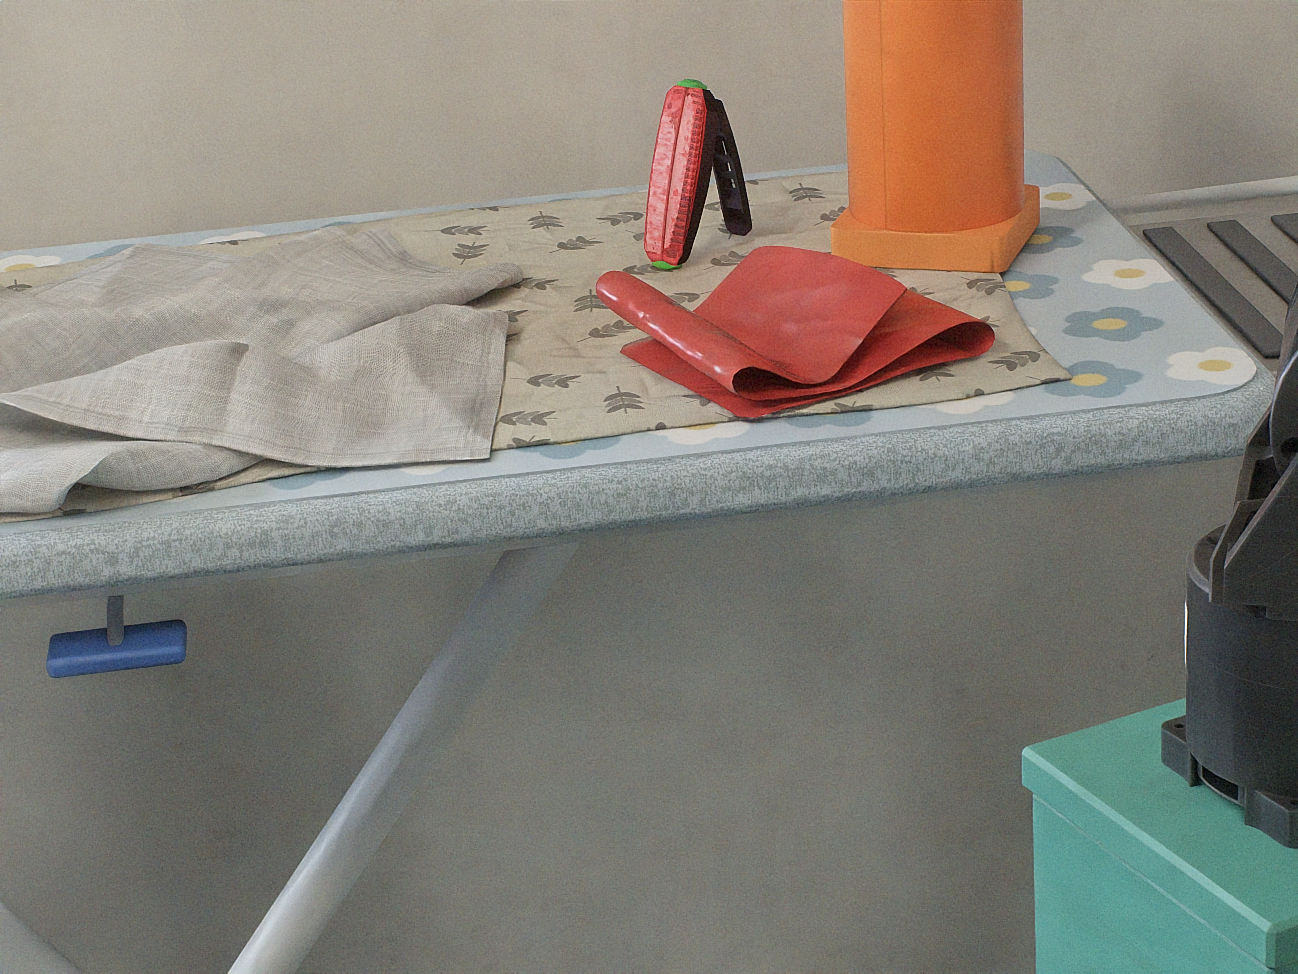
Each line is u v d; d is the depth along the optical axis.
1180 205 1.342
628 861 1.528
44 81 1.331
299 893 1.209
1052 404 1.039
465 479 1.012
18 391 1.034
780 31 1.367
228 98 1.345
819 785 1.526
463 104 1.361
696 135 1.195
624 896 1.536
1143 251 1.194
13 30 1.320
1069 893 0.717
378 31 1.342
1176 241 1.264
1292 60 1.406
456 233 1.278
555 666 1.479
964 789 1.538
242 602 1.443
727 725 1.505
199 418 1.036
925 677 1.510
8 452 1.020
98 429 1.023
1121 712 1.533
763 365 1.037
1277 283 1.203
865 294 1.072
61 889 1.491
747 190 1.309
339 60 1.345
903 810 1.539
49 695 1.449
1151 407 1.034
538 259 1.238
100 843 1.484
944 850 1.551
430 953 1.534
